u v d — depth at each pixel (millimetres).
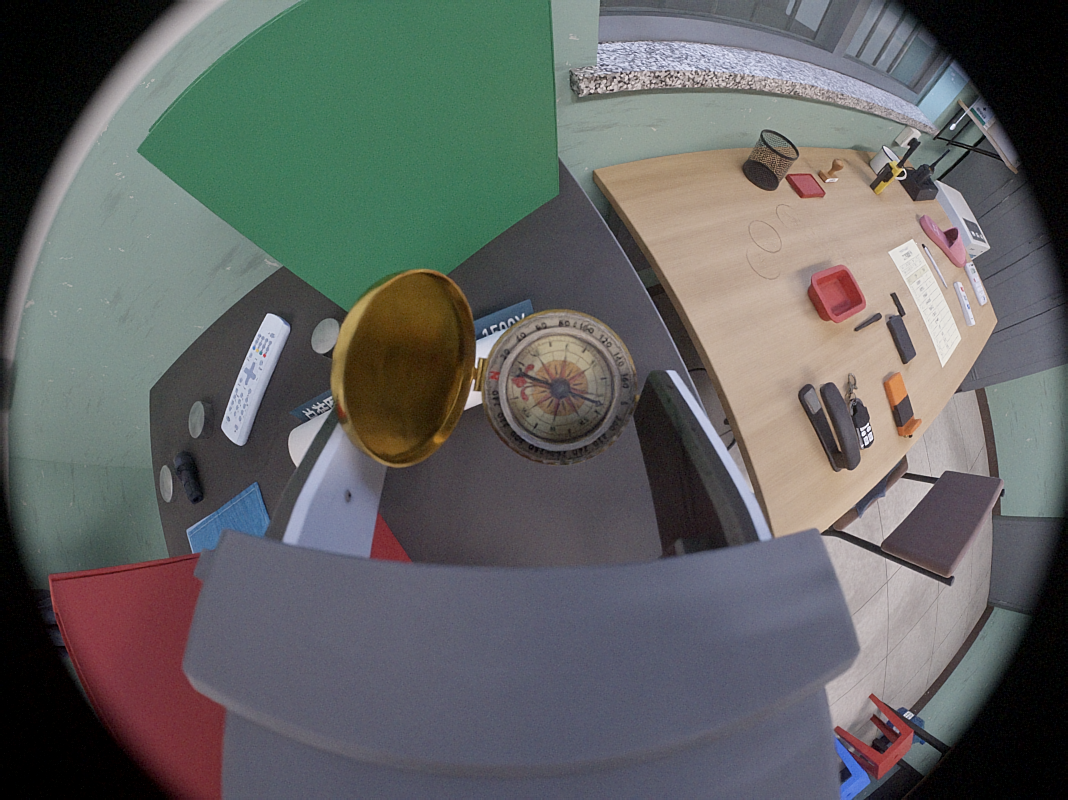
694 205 457
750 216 448
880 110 288
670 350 330
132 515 518
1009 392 635
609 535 305
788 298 420
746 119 407
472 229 326
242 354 376
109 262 165
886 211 437
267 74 78
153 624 57
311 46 81
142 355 333
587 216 363
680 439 73
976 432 921
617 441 319
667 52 288
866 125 378
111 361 276
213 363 381
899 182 451
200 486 349
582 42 245
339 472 60
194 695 52
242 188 123
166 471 346
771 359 408
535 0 121
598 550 304
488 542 312
